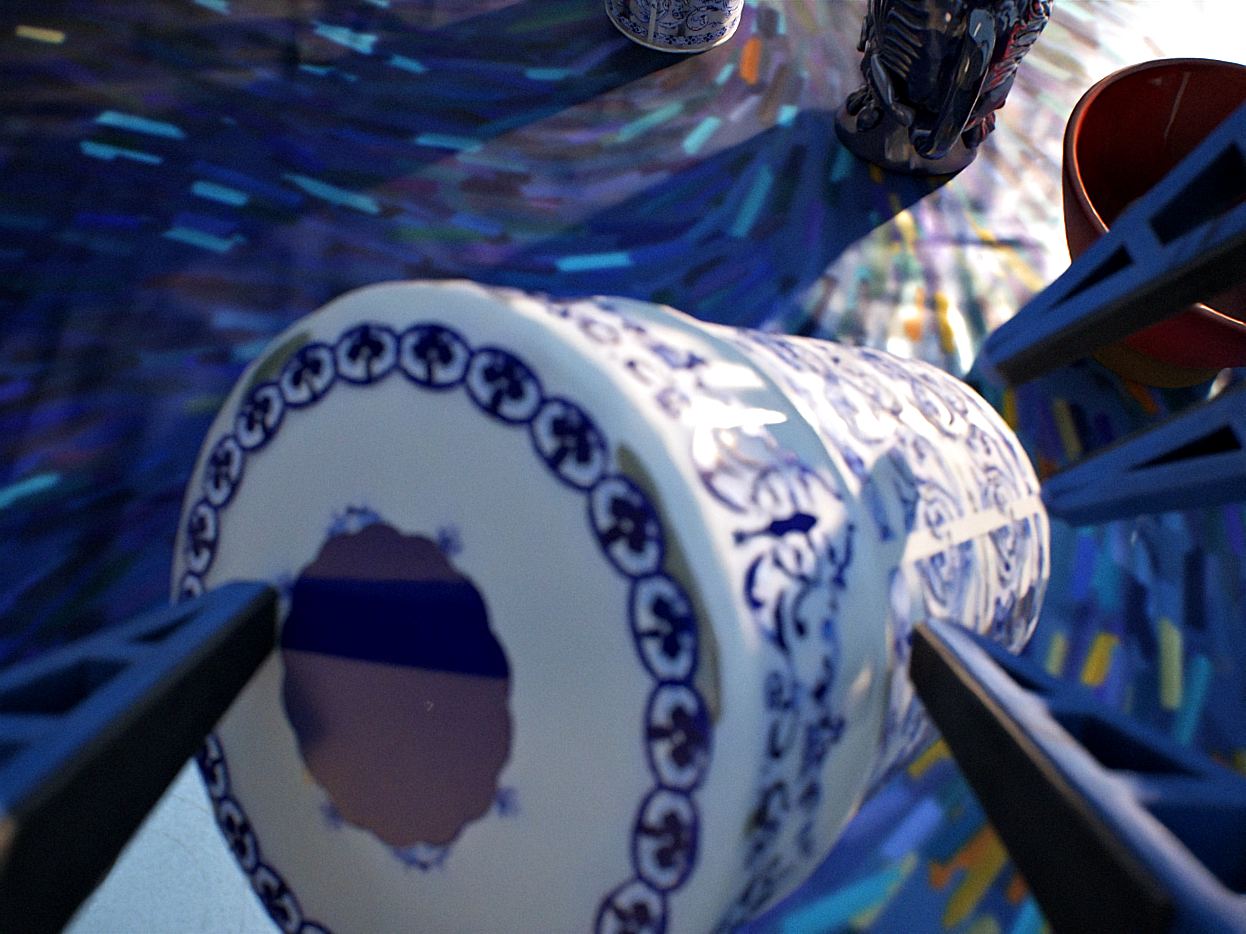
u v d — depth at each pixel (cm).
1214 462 11.1
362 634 10.0
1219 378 47.8
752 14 57.0
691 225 49.2
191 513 11.5
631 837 8.4
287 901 11.0
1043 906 7.4
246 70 51.2
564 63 53.7
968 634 10.5
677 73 54.1
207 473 11.3
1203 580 42.6
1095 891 6.7
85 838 6.9
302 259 46.0
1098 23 59.5
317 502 10.3
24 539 38.6
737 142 52.1
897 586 11.1
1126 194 48.0
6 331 42.8
